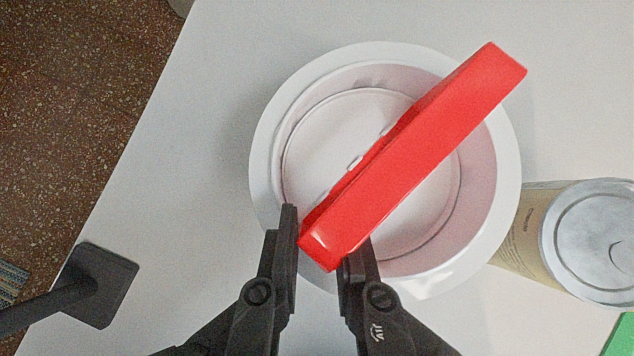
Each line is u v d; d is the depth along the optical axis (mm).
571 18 264
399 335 78
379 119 180
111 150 1184
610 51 261
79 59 1212
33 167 1195
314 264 148
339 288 112
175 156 276
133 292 271
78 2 1225
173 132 278
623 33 261
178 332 266
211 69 279
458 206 165
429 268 139
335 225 100
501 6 268
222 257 268
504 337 252
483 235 144
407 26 271
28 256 1175
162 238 272
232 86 277
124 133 1185
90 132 1192
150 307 269
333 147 180
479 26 268
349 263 95
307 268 148
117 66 1202
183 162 275
